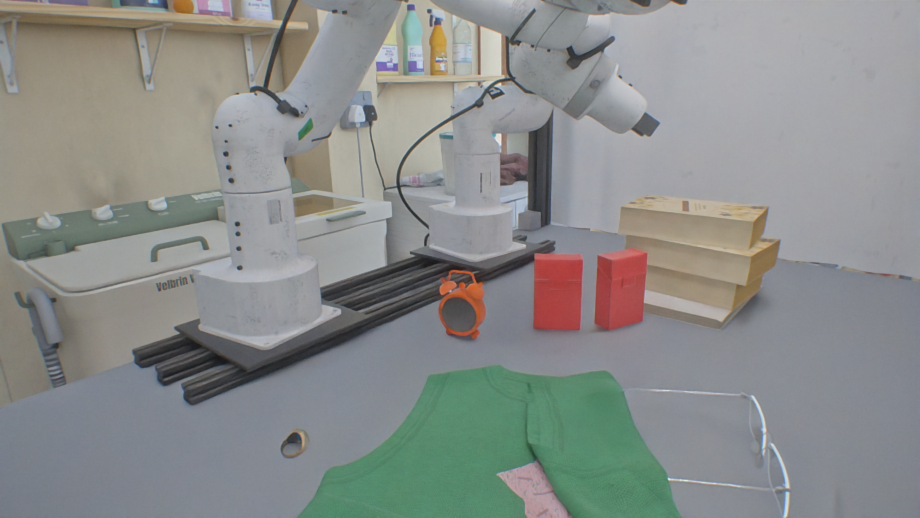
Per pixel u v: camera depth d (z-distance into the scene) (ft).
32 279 4.096
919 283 2.877
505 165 7.511
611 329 2.433
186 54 5.654
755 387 1.951
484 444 1.669
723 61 3.295
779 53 3.140
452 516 1.393
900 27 2.771
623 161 3.842
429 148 8.463
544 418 1.778
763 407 1.832
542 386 1.956
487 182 3.167
